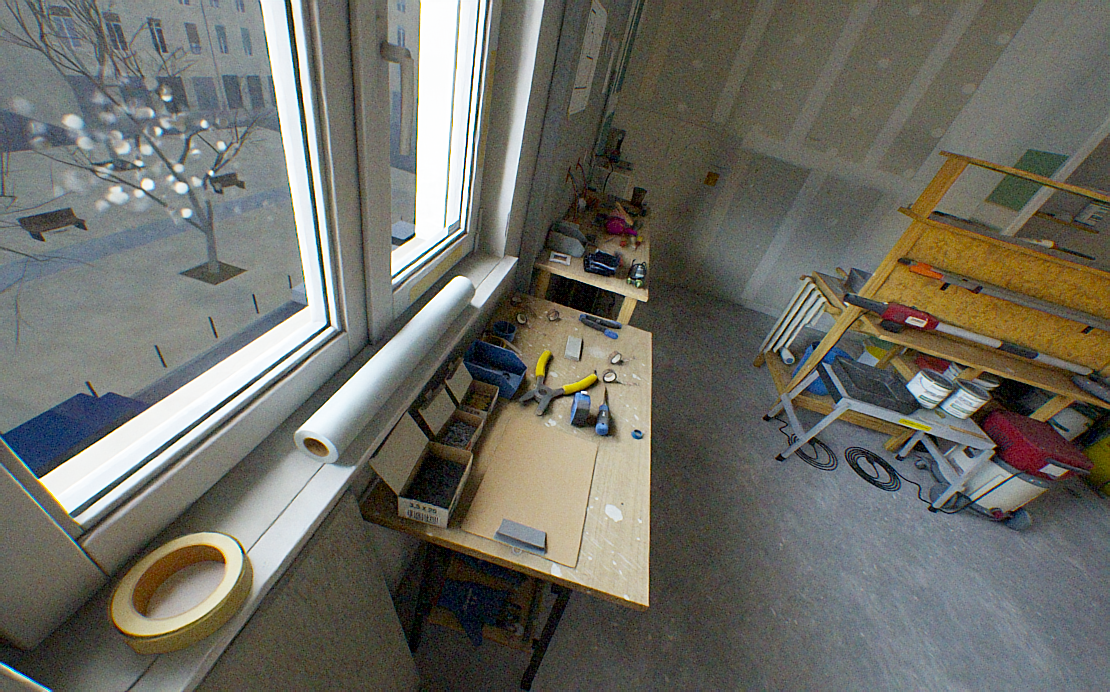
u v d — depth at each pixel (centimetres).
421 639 123.9
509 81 103.4
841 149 307.7
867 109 291.7
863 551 190.4
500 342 120.2
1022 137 283.8
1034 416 229.3
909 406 196.2
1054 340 204.3
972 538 214.2
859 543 193.7
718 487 200.8
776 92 296.4
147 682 38.4
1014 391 366.0
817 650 149.2
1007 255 187.8
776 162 320.5
